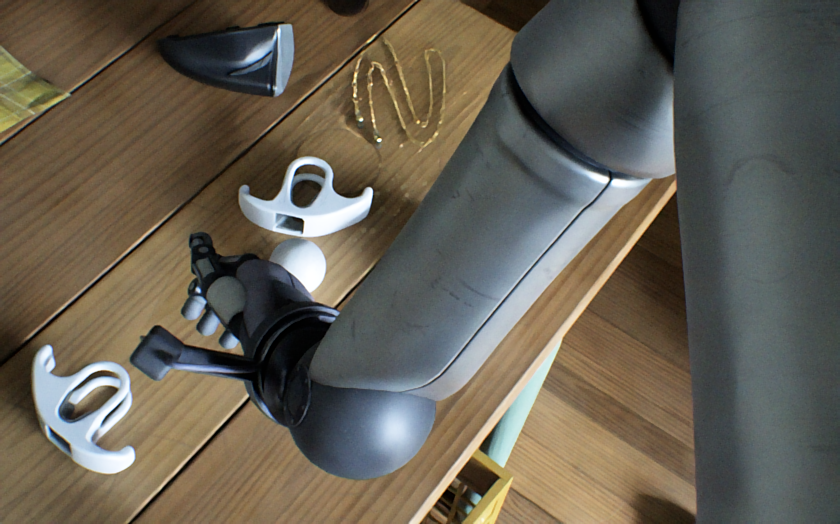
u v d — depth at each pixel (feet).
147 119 3.337
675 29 1.190
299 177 3.263
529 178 1.434
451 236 1.538
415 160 3.378
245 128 3.365
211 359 1.940
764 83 1.047
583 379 5.925
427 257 1.576
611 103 1.298
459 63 3.636
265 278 2.232
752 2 1.075
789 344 0.962
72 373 2.835
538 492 5.523
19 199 3.116
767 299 0.986
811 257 0.978
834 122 1.013
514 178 1.446
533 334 3.076
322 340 1.793
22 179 3.156
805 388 0.942
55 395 2.702
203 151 3.295
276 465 2.762
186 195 3.196
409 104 3.506
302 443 1.819
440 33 3.704
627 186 1.435
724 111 1.068
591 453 5.682
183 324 2.956
